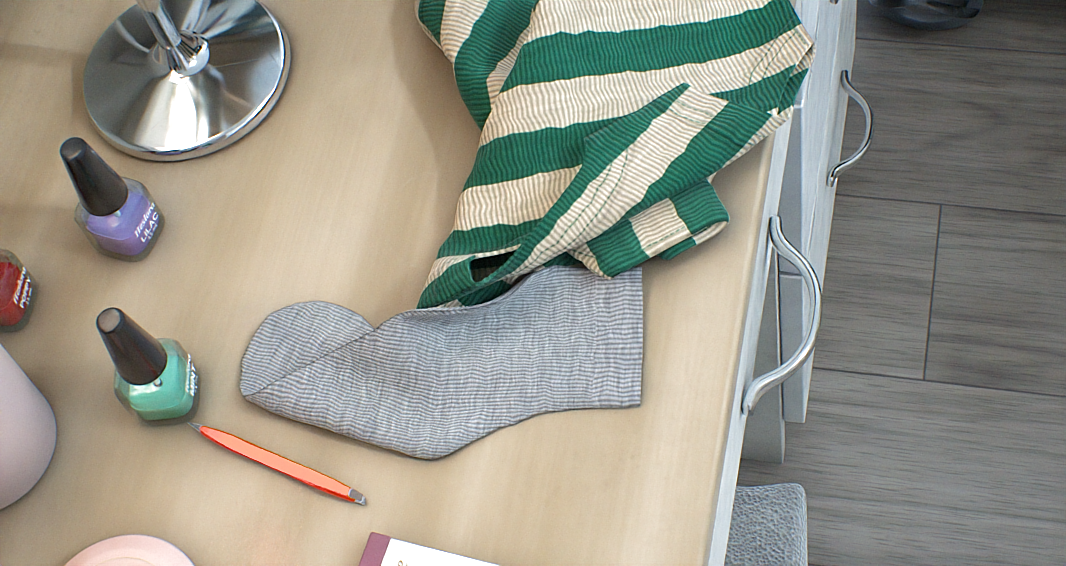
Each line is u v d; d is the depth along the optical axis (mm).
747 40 841
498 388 762
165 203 844
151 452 776
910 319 1601
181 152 848
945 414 1549
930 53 1747
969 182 1665
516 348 772
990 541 1485
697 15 837
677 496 731
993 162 1673
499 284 789
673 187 781
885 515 1509
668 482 735
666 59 829
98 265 831
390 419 759
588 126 805
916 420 1549
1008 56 1732
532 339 774
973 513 1499
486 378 763
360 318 793
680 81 824
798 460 1545
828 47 1243
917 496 1514
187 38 861
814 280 873
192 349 800
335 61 874
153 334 807
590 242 784
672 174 781
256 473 763
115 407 790
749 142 792
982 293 1604
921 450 1535
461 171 830
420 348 763
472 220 796
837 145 1527
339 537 743
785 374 850
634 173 780
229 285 815
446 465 753
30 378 804
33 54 903
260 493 758
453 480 749
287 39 879
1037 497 1499
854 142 1706
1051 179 1655
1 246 844
